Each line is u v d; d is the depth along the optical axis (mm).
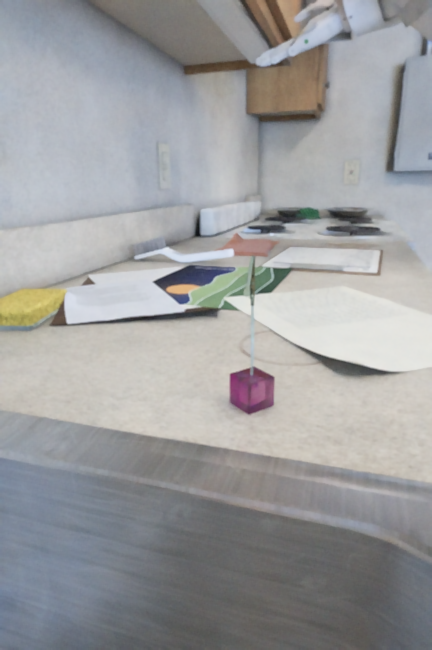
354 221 1695
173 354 427
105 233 868
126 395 345
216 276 778
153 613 263
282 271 812
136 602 265
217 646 254
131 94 960
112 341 465
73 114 772
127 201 982
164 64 1106
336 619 225
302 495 228
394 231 1452
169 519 242
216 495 231
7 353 435
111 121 892
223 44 1041
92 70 815
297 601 230
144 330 498
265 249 1050
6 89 622
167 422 305
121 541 257
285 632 237
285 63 1130
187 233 1303
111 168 906
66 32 736
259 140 2230
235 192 1867
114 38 878
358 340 454
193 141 1344
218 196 1638
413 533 203
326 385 358
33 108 677
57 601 287
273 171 2255
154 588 258
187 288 686
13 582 296
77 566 273
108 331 497
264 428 296
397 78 1974
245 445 277
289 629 236
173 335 481
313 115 2107
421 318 526
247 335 478
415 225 2133
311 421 304
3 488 276
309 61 1800
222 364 402
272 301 609
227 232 1488
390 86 1991
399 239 1251
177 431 294
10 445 276
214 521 233
